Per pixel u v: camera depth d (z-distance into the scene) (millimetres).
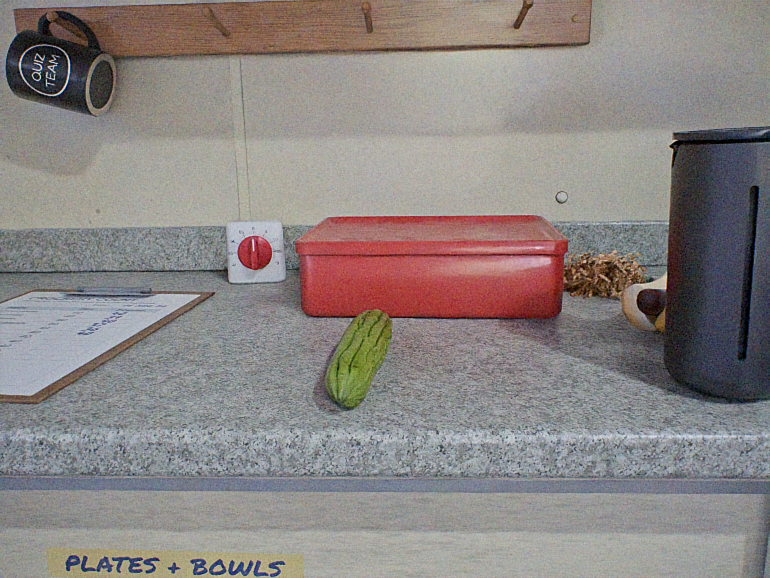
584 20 808
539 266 629
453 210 891
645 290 544
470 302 644
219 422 430
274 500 493
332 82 859
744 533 483
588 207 882
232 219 906
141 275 886
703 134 410
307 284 657
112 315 676
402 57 848
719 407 438
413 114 864
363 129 871
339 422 427
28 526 508
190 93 869
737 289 416
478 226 771
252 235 808
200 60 859
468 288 641
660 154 862
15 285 841
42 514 505
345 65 853
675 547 488
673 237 447
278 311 694
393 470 417
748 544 485
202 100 871
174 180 897
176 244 896
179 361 547
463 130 866
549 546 492
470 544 495
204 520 500
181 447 419
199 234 892
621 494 480
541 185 878
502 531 491
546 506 485
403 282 646
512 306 641
